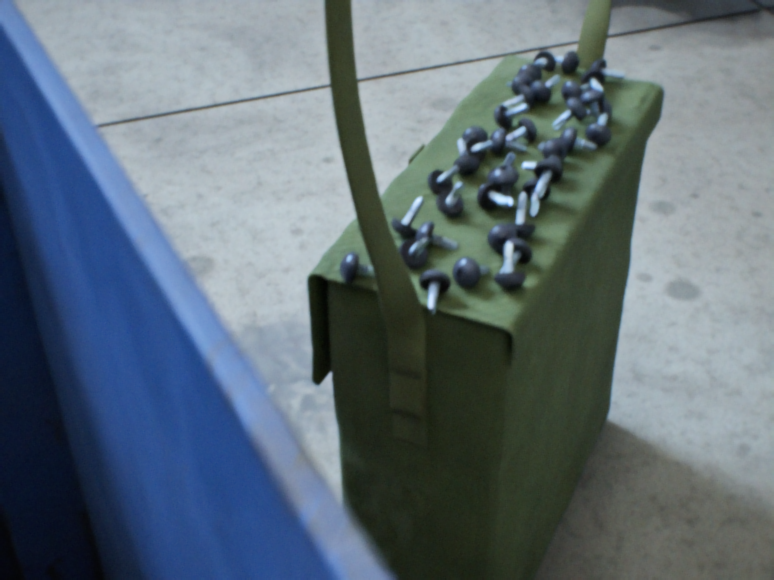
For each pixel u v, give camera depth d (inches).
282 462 5.69
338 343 20.29
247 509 6.57
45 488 19.16
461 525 21.54
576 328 22.64
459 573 22.45
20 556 19.74
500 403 19.46
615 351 28.46
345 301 19.67
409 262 19.34
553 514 26.43
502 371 18.99
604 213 22.35
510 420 19.98
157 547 11.43
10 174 13.91
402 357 19.43
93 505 17.94
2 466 18.47
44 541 19.81
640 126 23.73
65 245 10.89
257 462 5.94
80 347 12.47
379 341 19.78
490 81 25.17
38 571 20.13
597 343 25.36
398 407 20.21
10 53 10.30
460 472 20.75
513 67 25.66
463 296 18.89
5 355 17.34
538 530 24.89
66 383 15.65
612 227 23.78
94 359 11.56
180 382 7.35
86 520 20.01
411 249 19.40
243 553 7.11
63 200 10.01
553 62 25.26
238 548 7.22
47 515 19.51
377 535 22.96
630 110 24.06
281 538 5.96
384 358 19.99
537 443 22.00
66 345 13.94
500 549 22.17
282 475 5.64
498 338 18.60
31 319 17.22
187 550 9.45
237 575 7.56
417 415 20.10
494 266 19.51
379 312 19.42
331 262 19.67
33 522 19.45
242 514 6.76
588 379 25.54
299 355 33.67
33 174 11.58
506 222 20.69
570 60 25.19
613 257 24.46
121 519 14.18
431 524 21.87
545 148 22.07
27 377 17.76
